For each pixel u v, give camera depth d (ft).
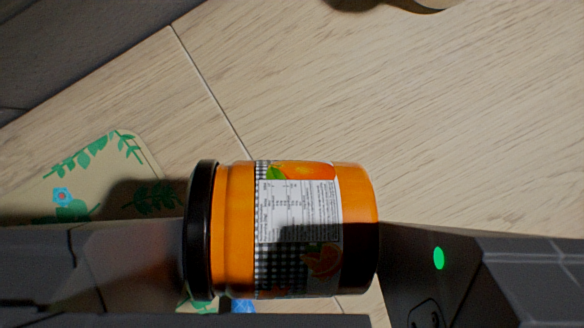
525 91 1.011
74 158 1.041
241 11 1.006
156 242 0.359
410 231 0.369
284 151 1.038
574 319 0.206
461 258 0.266
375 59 1.010
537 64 1.004
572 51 0.999
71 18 0.784
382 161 1.035
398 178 1.039
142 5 0.879
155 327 0.178
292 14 1.004
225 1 1.004
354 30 1.004
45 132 1.047
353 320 0.185
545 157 1.026
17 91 0.934
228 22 1.009
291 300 1.078
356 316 0.187
